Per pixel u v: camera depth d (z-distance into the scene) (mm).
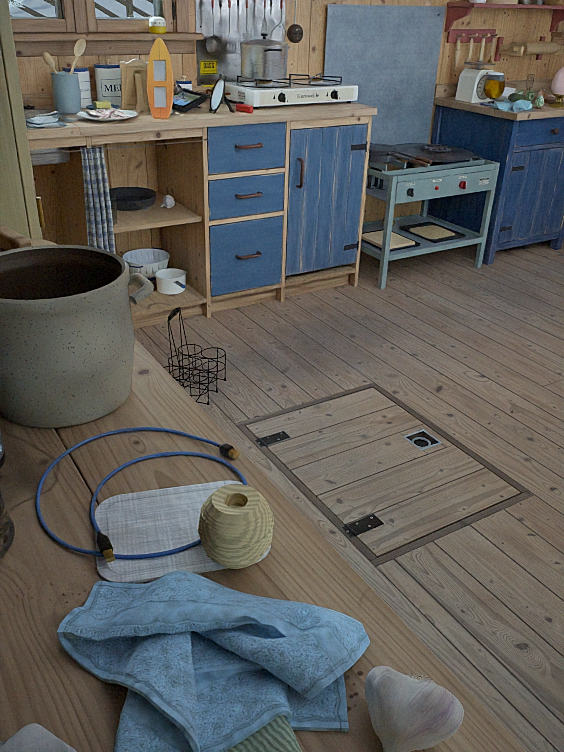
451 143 3987
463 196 4004
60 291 942
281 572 648
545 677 1565
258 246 3188
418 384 2724
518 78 4273
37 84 2901
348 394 2647
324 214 3303
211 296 3188
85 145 2607
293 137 3036
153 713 499
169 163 3169
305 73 3515
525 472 2238
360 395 2638
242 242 3134
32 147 2502
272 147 3004
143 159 3274
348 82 3631
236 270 3183
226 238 3082
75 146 2721
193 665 541
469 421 2497
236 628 558
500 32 4045
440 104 3946
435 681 549
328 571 650
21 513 710
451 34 3848
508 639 1655
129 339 867
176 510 714
